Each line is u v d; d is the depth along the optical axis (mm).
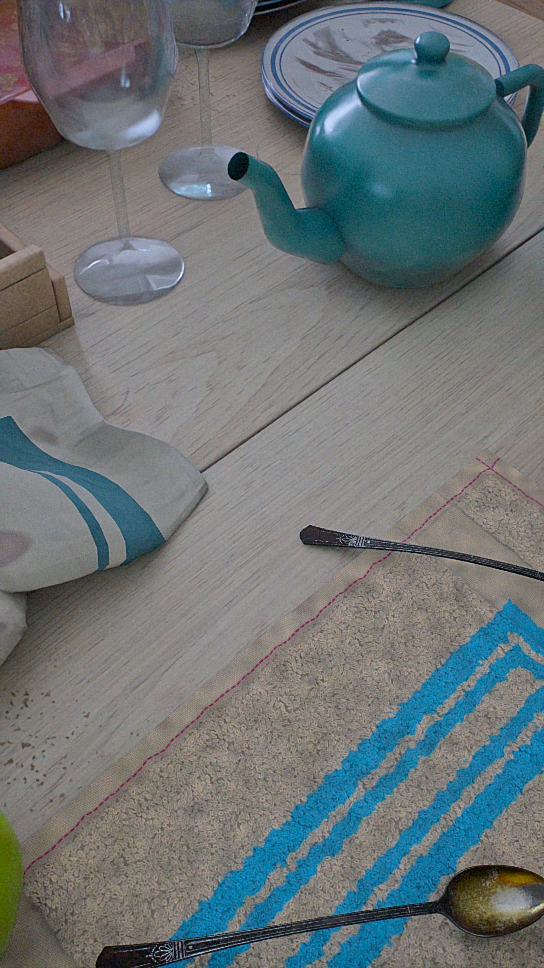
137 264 569
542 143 658
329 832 355
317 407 497
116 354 520
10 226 590
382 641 406
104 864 346
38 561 382
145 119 669
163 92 692
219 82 702
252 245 582
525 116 572
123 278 560
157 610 418
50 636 409
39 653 404
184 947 324
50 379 474
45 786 368
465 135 484
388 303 551
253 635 411
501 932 327
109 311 542
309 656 401
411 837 355
